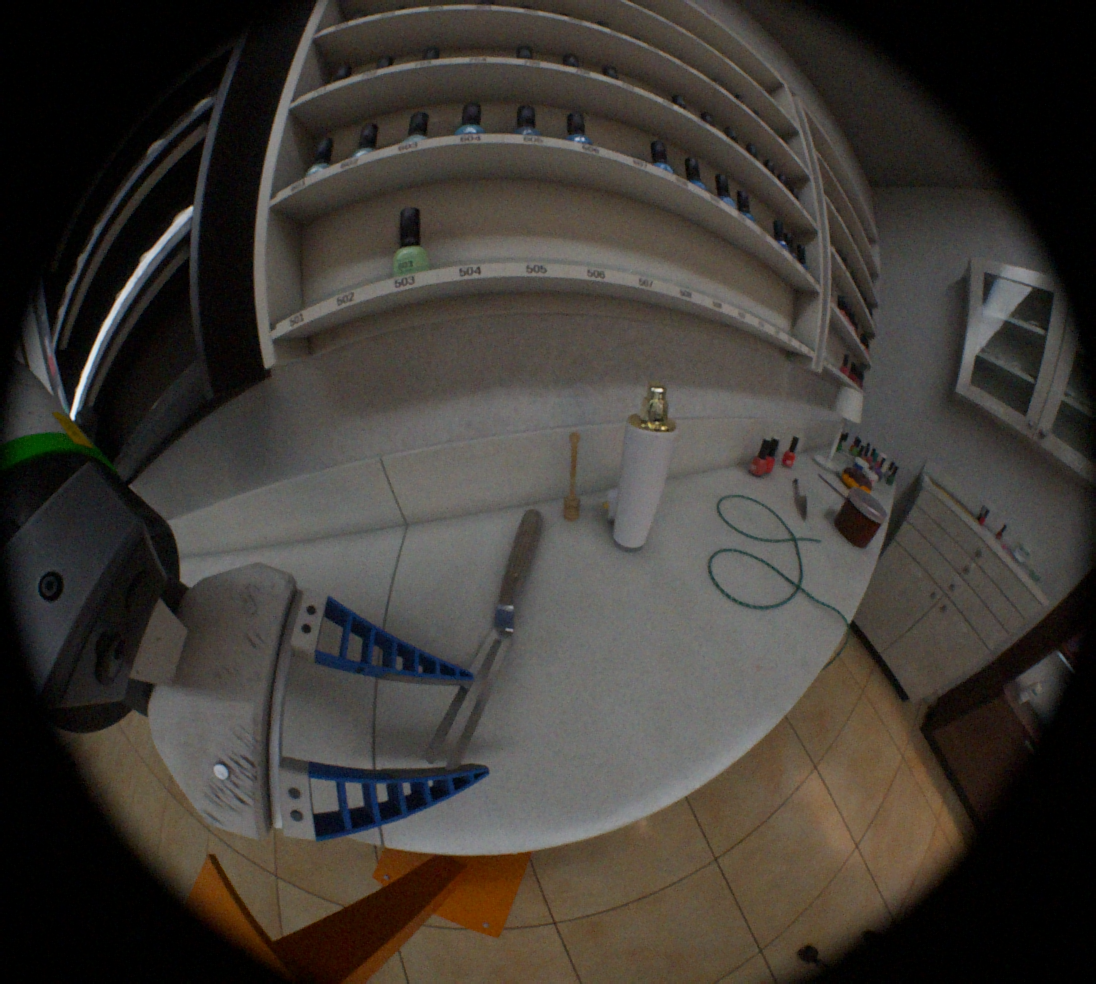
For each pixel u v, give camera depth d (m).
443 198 0.116
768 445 0.341
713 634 0.160
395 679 0.089
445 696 0.130
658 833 0.224
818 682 0.465
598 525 0.287
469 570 0.233
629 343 0.259
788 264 0.160
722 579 0.206
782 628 0.145
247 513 0.195
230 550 0.201
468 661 0.156
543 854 0.203
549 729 0.115
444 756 0.093
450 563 0.240
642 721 0.114
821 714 0.341
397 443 0.251
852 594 0.139
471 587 0.216
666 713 0.115
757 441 0.397
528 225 0.154
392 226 0.119
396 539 0.268
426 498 0.279
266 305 0.079
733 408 0.356
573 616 0.190
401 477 0.256
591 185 0.130
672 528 0.276
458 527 0.288
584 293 0.204
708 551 0.239
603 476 0.334
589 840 0.244
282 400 0.172
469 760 0.093
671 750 0.092
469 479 0.282
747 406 0.363
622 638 0.170
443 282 0.131
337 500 0.243
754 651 0.137
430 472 0.263
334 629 0.158
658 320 0.240
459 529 0.285
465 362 0.228
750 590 0.188
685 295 0.173
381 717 0.106
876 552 0.168
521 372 0.250
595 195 0.141
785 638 0.136
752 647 0.140
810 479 0.364
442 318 0.190
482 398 0.254
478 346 0.223
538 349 0.240
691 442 0.346
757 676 0.118
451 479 0.276
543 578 0.225
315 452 0.219
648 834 0.230
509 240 0.160
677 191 0.113
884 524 0.207
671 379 0.298
